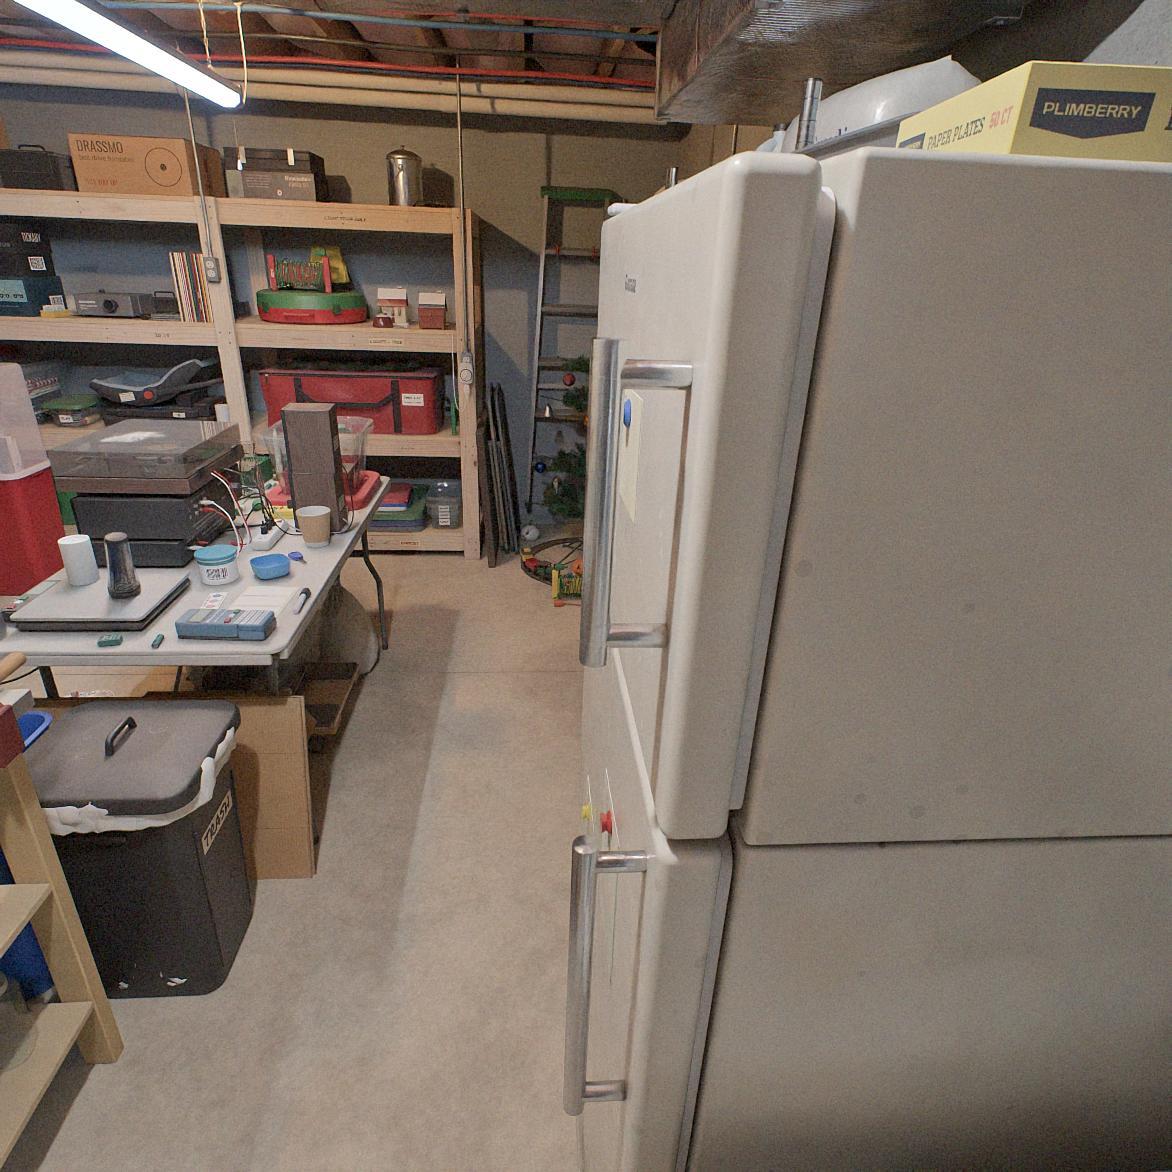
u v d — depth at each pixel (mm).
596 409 437
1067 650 491
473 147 3946
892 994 626
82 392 4317
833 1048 651
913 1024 645
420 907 1965
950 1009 640
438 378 4069
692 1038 634
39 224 3949
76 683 2901
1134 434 430
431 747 2607
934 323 395
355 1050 1606
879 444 421
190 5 2606
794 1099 679
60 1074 1537
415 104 3483
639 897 633
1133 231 383
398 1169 1400
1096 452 433
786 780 520
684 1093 666
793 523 445
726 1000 614
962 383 410
